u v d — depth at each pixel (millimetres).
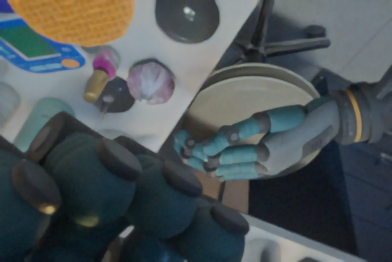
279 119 393
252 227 748
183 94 546
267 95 895
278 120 392
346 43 1314
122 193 65
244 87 891
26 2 328
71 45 459
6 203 53
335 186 1031
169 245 98
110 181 63
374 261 871
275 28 1304
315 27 1264
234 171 409
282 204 1234
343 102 411
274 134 394
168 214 74
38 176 58
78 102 577
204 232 82
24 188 53
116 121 595
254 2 445
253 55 1202
